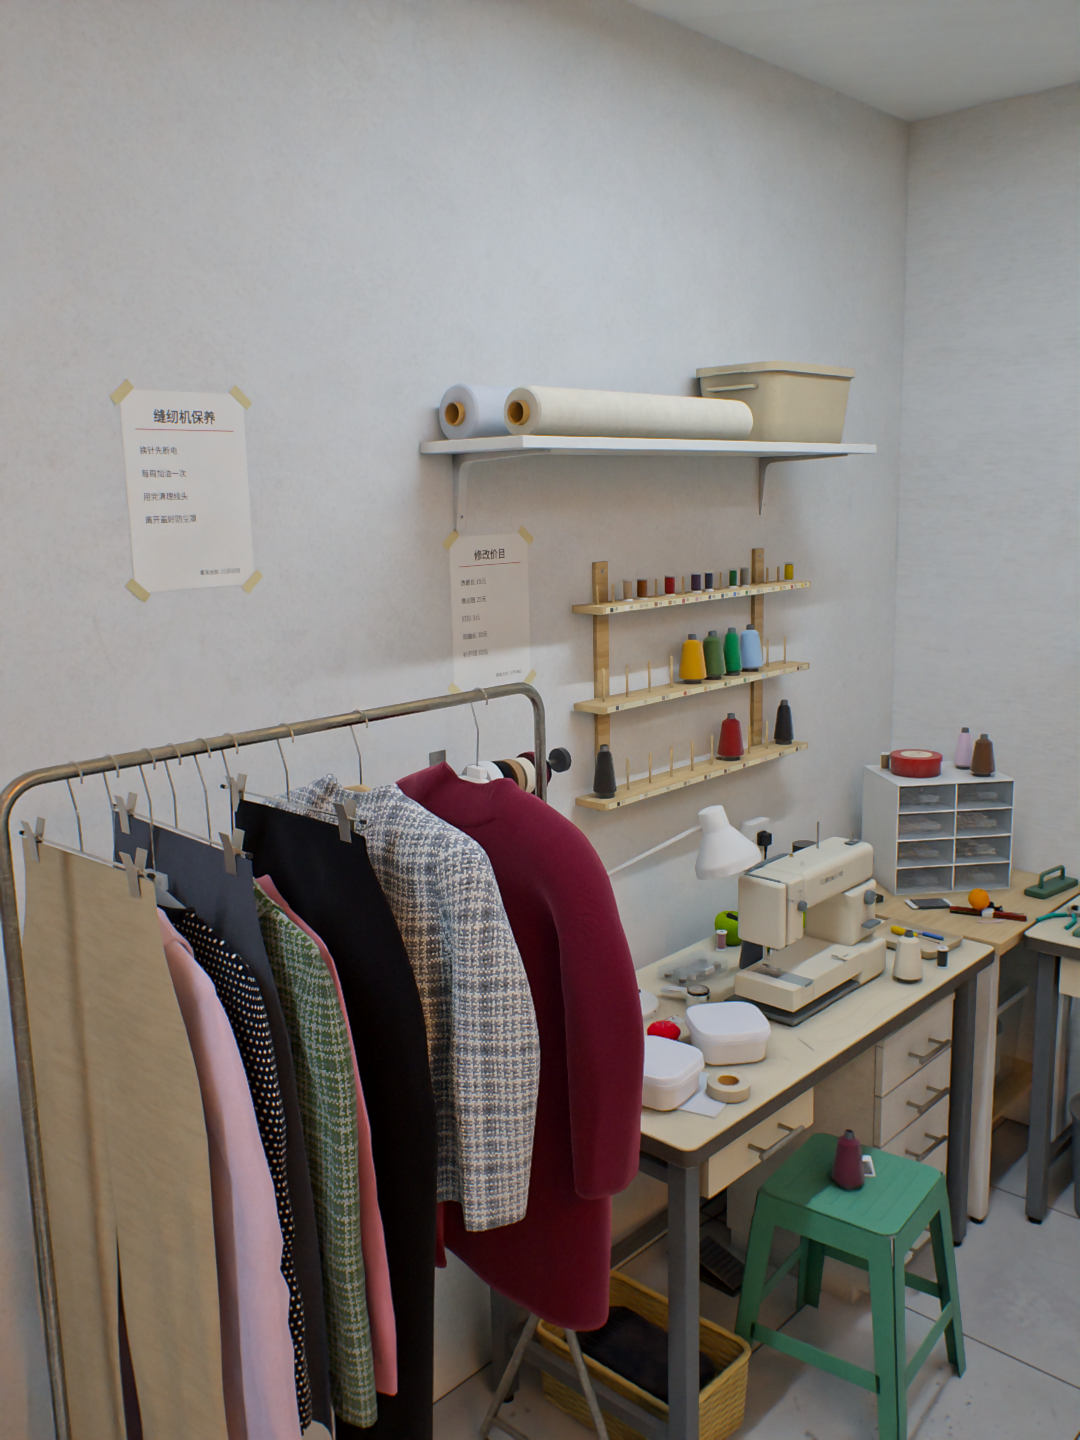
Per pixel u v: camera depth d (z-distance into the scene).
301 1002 1.443
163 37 1.770
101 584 1.790
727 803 3.045
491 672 2.393
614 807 2.563
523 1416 2.455
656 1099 2.121
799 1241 2.840
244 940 1.450
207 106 1.832
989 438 3.311
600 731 2.637
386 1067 1.573
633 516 2.660
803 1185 2.427
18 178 1.644
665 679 2.805
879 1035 2.451
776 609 3.114
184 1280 1.407
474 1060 1.608
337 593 2.103
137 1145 1.437
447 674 2.310
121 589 1.814
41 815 1.761
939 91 3.082
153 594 1.852
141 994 1.374
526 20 2.279
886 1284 2.265
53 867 1.492
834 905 2.653
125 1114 1.445
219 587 1.933
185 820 1.933
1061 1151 3.119
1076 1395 2.477
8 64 1.619
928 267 3.358
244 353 1.922
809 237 3.043
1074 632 3.231
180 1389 1.452
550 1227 1.894
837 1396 2.489
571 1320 1.906
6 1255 1.793
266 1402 1.366
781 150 2.917
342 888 1.579
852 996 2.590
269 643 2.013
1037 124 3.111
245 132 1.882
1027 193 3.152
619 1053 1.727
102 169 1.726
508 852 1.813
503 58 2.248
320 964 1.420
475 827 1.862
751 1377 2.548
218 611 1.937
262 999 1.440
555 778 2.565
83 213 1.713
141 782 1.871
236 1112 1.346
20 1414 1.836
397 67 2.077
